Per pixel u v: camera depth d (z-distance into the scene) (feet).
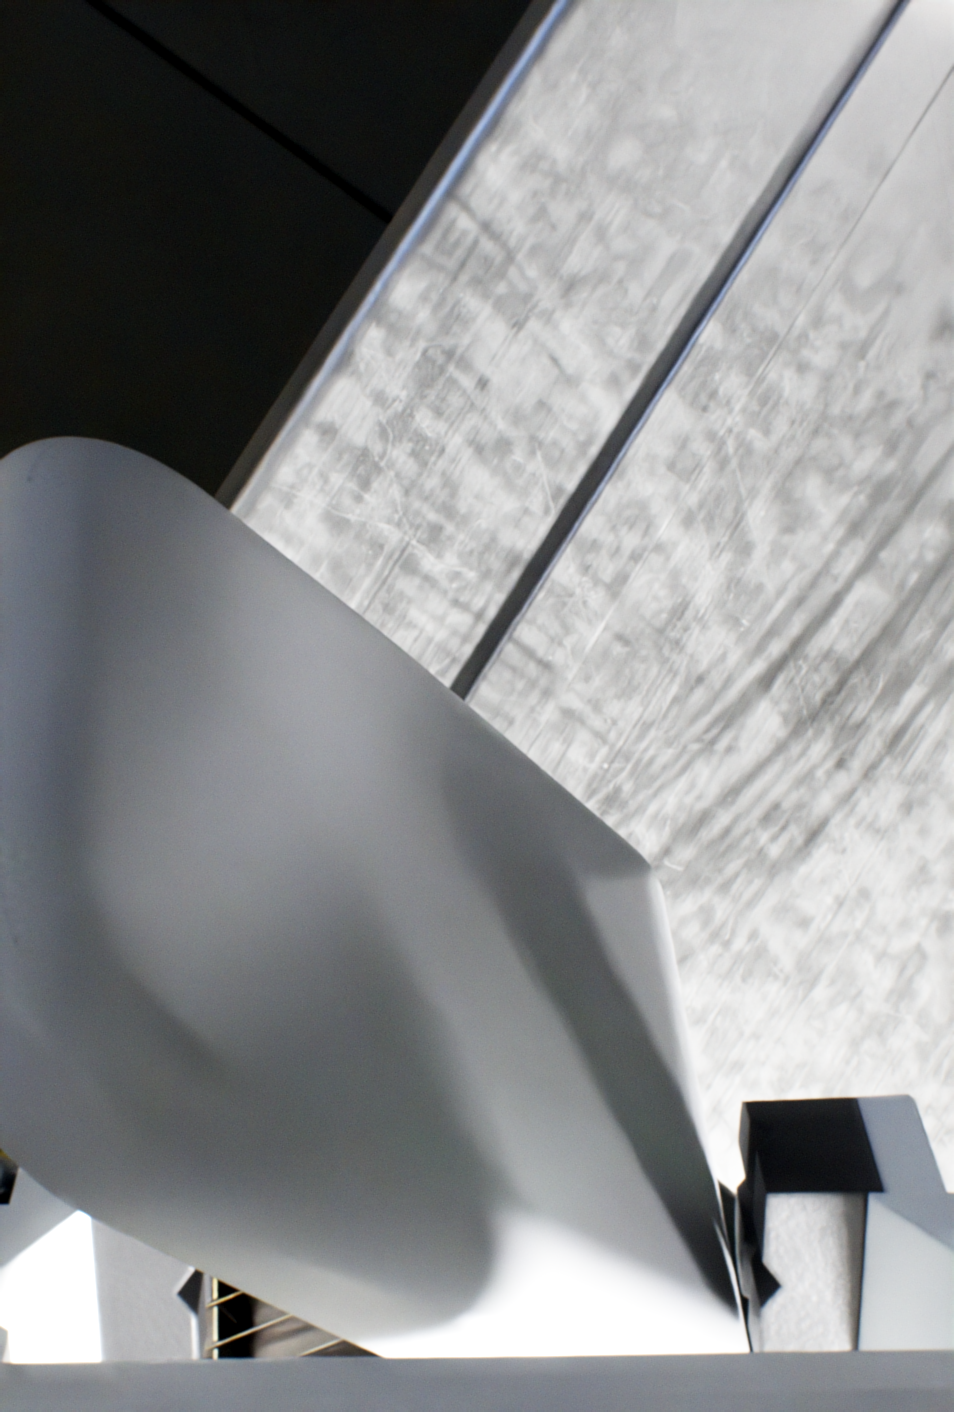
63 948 0.571
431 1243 0.618
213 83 4.061
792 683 1.423
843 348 1.412
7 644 0.637
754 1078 1.442
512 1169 0.653
